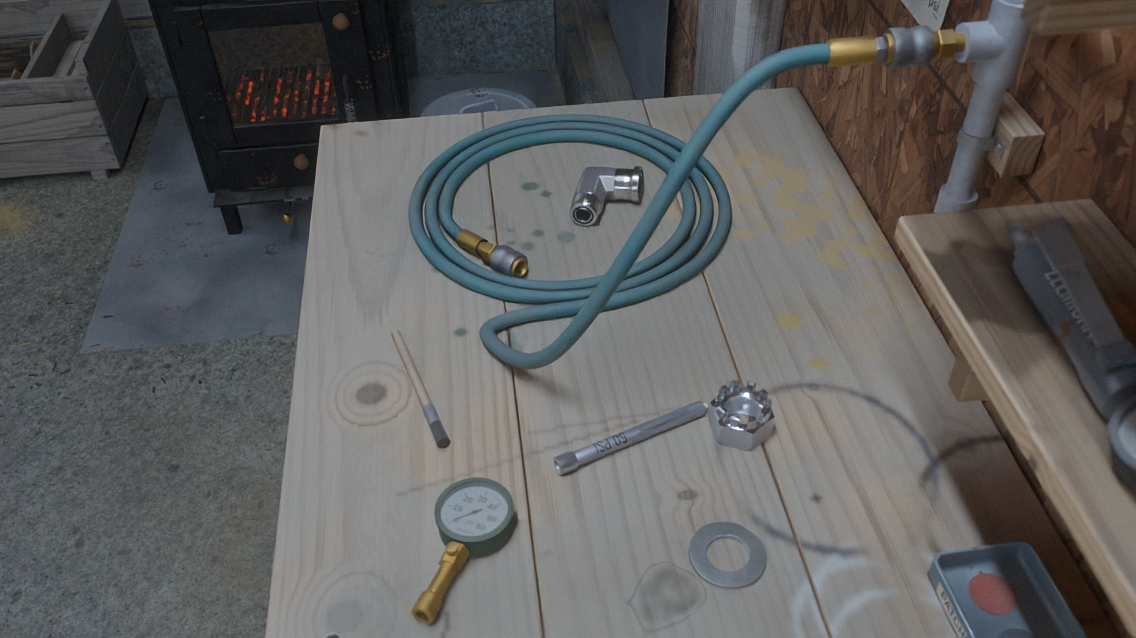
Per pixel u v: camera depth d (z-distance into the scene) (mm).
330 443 819
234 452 1986
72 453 1990
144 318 2280
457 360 888
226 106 2229
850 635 685
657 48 1957
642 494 776
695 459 801
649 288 936
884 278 961
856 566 725
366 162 1122
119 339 2230
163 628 1701
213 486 1924
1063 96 691
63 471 1957
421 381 858
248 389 2112
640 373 872
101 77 2606
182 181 2682
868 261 980
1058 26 449
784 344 896
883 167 1006
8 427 2044
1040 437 513
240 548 1818
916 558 729
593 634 688
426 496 778
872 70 1010
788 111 1188
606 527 754
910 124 935
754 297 943
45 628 1705
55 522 1867
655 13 1943
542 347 898
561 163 1115
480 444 816
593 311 768
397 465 801
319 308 942
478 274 959
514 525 756
